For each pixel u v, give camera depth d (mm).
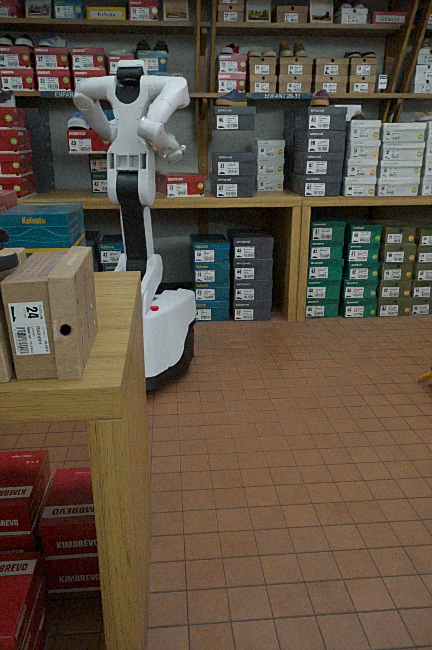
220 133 3904
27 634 1161
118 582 949
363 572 1546
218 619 1396
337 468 2024
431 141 3306
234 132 3910
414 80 3637
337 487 1917
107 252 3395
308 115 3192
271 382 2726
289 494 1878
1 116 3051
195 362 2969
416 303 3710
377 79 3653
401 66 3869
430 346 3188
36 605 1233
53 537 1414
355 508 1808
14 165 3137
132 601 965
